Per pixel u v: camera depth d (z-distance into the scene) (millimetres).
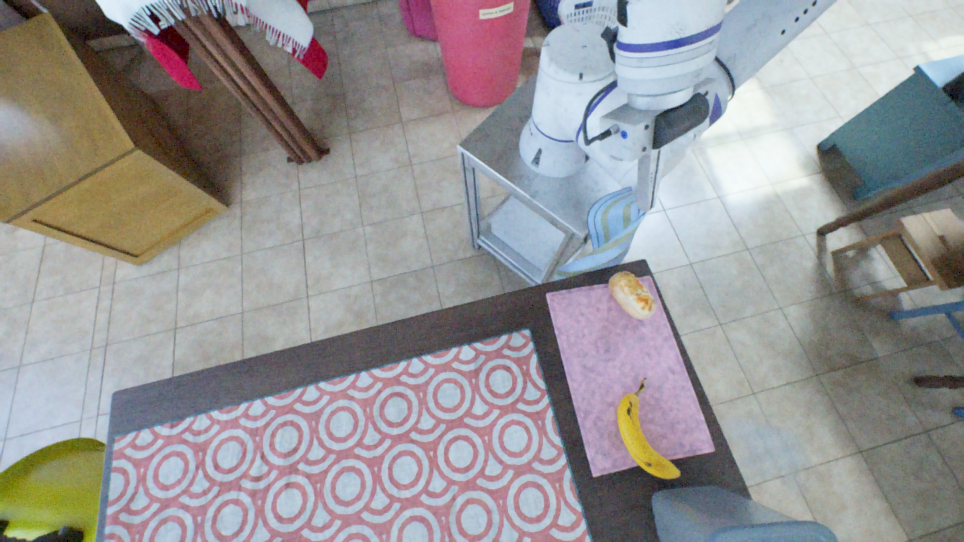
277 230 1632
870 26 2050
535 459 607
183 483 601
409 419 631
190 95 1924
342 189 1705
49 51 1396
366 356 671
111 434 629
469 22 1393
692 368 657
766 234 1597
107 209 1327
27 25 1450
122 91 1560
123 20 938
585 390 642
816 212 1633
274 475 603
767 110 1843
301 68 1984
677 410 628
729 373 1391
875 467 1273
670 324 686
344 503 588
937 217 1287
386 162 1757
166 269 1571
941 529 1209
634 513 579
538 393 644
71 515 925
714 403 1354
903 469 1270
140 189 1355
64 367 1428
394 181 1717
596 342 671
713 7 300
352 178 1727
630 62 348
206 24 1086
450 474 601
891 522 1216
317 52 1297
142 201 1392
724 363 1405
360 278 1546
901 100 1410
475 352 671
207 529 577
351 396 646
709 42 321
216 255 1592
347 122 1847
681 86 345
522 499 587
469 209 1239
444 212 1655
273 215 1660
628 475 598
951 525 1211
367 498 590
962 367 1389
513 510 582
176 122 1859
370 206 1671
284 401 644
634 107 391
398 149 1783
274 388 653
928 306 1337
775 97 1873
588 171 878
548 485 593
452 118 1848
